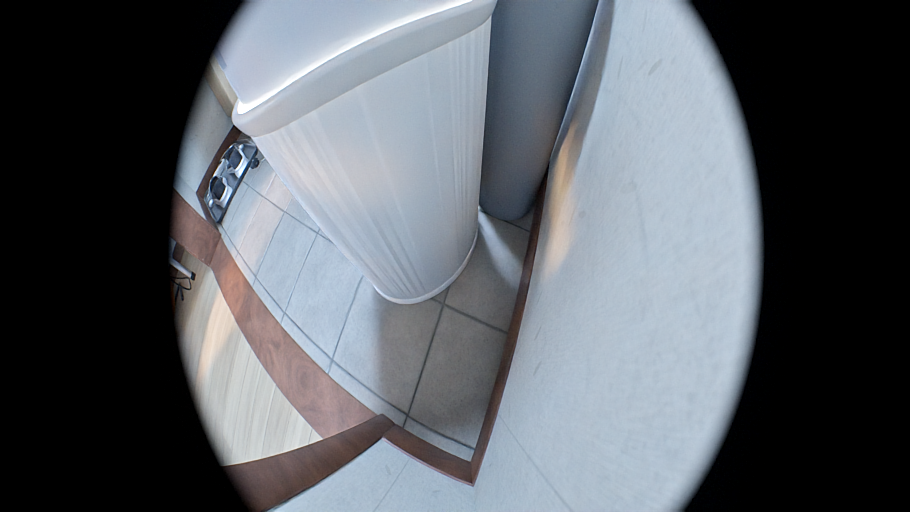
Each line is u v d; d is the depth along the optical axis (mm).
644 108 86
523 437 157
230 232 491
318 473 119
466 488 236
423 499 177
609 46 147
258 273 439
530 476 113
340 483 131
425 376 379
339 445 178
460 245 366
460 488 231
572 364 122
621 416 60
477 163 273
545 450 111
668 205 62
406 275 318
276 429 301
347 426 333
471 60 148
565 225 228
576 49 194
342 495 119
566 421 102
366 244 227
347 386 362
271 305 410
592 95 198
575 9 150
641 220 83
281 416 316
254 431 282
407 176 178
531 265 374
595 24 199
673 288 53
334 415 338
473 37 134
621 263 96
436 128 164
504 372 320
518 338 322
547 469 97
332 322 407
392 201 190
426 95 136
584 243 159
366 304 425
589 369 100
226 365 328
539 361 190
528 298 336
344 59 81
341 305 422
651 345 58
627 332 76
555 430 110
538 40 187
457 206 275
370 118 121
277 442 289
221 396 288
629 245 91
